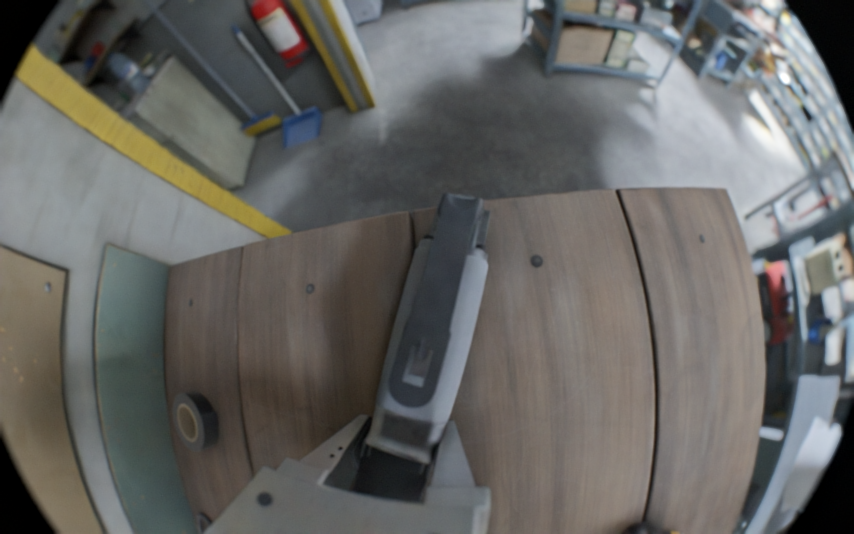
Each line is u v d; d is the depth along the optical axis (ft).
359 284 0.595
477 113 4.199
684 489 0.306
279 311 0.616
